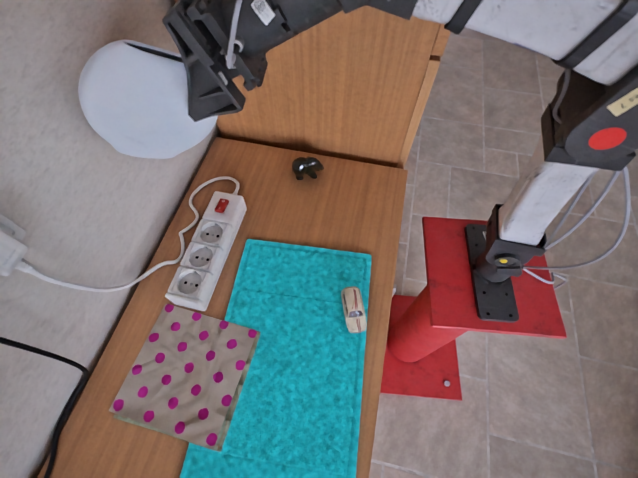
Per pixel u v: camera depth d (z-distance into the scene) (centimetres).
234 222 58.2
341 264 57.2
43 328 41.2
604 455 107.6
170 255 58.7
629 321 128.5
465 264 65.4
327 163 68.9
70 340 45.8
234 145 71.4
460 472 105.6
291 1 28.8
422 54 49.4
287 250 58.6
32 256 37.9
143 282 56.3
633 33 24.6
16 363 38.7
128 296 56.3
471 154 170.4
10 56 31.8
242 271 56.7
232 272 57.1
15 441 40.6
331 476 42.8
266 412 46.3
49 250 39.9
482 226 68.4
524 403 115.0
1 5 30.3
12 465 40.9
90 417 46.5
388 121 61.2
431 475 105.2
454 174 164.1
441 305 61.4
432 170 165.4
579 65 27.6
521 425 111.8
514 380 118.5
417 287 135.6
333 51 52.1
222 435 44.9
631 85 26.2
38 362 41.5
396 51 49.9
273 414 46.2
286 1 28.8
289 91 60.5
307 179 66.8
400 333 105.2
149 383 48.4
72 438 45.3
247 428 45.4
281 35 31.5
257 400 47.1
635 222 150.3
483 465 106.4
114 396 47.8
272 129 69.8
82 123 40.9
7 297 36.1
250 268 57.0
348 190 65.5
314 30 50.0
